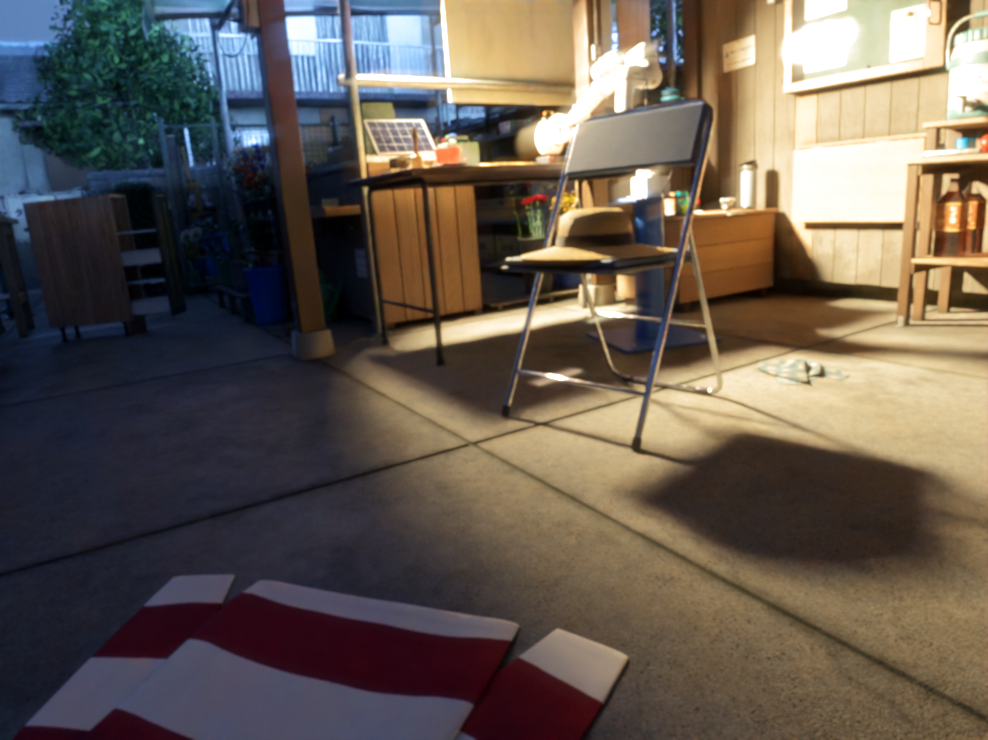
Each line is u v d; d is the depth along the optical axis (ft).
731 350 7.656
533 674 2.561
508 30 10.714
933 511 3.598
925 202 8.166
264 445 5.509
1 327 9.656
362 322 11.514
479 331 9.904
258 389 7.389
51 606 3.253
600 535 3.652
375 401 6.589
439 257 10.837
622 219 5.029
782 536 3.484
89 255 11.519
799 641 2.651
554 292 12.565
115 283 11.684
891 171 9.100
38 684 2.661
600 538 3.619
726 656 2.604
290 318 12.625
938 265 8.419
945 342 7.337
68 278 11.593
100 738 2.297
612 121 5.596
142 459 5.358
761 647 2.637
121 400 7.329
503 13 10.605
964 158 7.251
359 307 11.483
